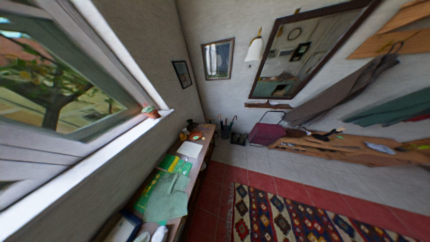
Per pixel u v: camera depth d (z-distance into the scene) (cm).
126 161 44.3
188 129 96.4
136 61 41.1
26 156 25.9
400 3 39.4
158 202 46.1
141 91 54.6
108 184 38.7
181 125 89.4
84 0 26.7
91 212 34.9
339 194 90.0
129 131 49.9
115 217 41.5
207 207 92.4
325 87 73.5
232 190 102.2
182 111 86.8
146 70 46.2
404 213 76.0
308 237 71.1
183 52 73.0
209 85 102.2
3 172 23.5
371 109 73.5
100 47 35.9
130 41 37.6
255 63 72.6
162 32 51.4
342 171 106.2
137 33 39.6
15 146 24.9
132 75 47.8
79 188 30.8
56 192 26.6
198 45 72.7
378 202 82.7
